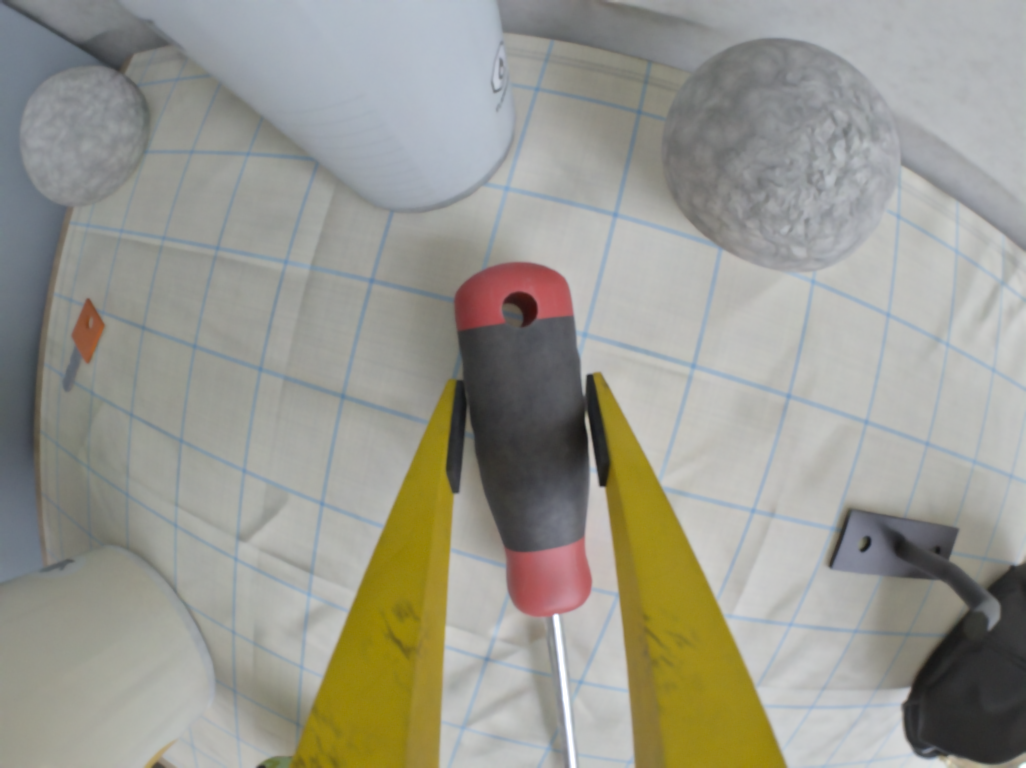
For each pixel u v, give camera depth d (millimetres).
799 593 132
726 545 135
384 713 57
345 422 146
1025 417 116
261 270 148
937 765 123
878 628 129
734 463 134
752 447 133
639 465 95
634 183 133
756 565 134
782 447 132
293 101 69
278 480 150
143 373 156
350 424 146
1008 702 71
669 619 67
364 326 144
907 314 124
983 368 119
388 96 75
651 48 140
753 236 89
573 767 133
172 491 157
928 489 125
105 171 125
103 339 159
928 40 69
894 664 128
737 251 103
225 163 148
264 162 146
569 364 110
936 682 108
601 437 106
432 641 76
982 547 121
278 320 148
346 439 147
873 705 129
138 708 107
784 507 132
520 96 135
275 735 159
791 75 68
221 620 158
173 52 151
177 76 150
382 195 124
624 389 137
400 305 143
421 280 142
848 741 131
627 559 82
